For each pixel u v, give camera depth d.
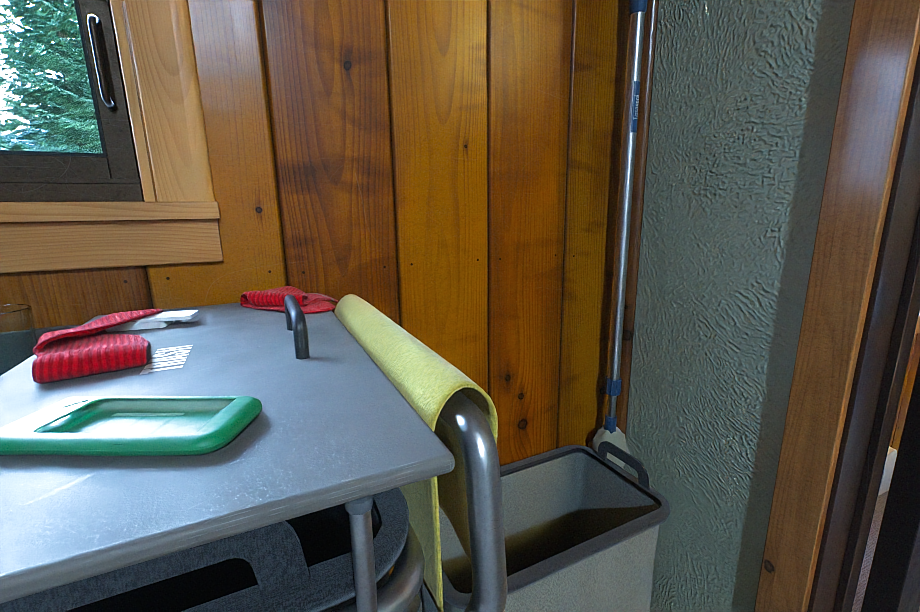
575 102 0.818
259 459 0.204
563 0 0.766
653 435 0.964
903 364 0.640
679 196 0.841
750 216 0.725
